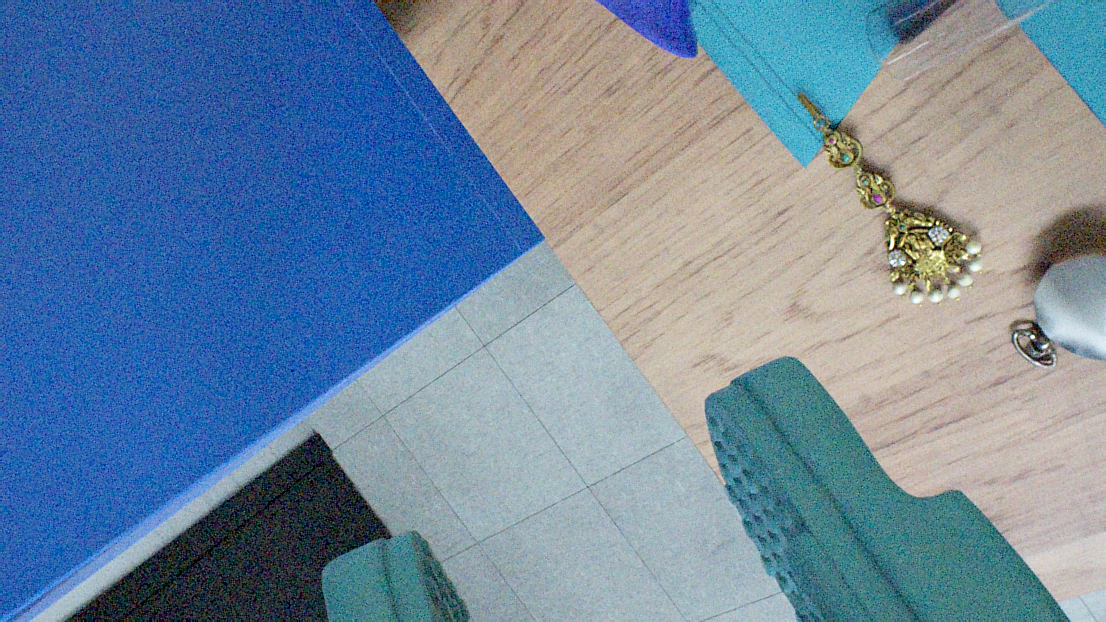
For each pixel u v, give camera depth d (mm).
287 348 279
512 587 1989
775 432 106
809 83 429
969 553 90
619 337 524
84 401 233
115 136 273
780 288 474
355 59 358
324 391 281
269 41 332
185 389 252
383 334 306
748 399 110
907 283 446
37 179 251
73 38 278
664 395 525
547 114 494
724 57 441
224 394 259
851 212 445
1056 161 400
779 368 112
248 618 1788
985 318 436
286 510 1940
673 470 1709
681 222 484
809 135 438
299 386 276
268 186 302
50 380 229
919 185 428
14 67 261
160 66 295
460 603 123
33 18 272
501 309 1744
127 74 285
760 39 431
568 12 469
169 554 1742
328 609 106
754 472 106
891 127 424
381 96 358
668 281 499
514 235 374
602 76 474
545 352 1737
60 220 250
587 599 1911
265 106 317
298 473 1994
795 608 120
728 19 434
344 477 2067
